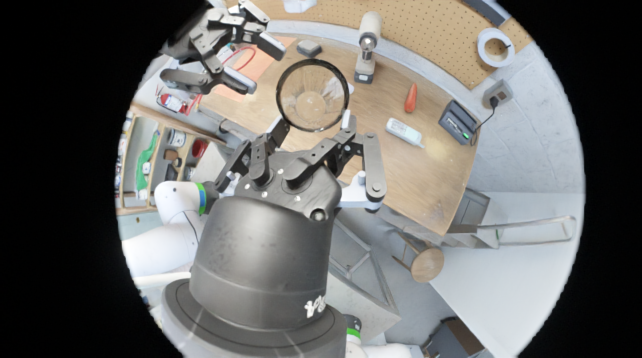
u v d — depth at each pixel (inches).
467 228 25.22
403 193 17.55
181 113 26.49
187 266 50.86
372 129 17.51
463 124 15.77
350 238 52.89
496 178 27.89
